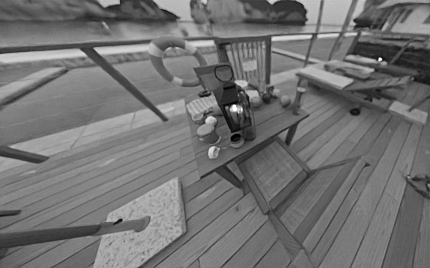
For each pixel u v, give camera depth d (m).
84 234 0.511
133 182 1.025
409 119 1.733
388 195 0.975
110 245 0.695
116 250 0.681
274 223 0.388
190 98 0.800
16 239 0.366
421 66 2.922
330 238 0.775
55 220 0.820
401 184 1.044
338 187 0.290
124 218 0.792
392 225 0.828
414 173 1.124
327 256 0.714
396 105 1.969
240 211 0.881
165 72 1.211
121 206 0.891
